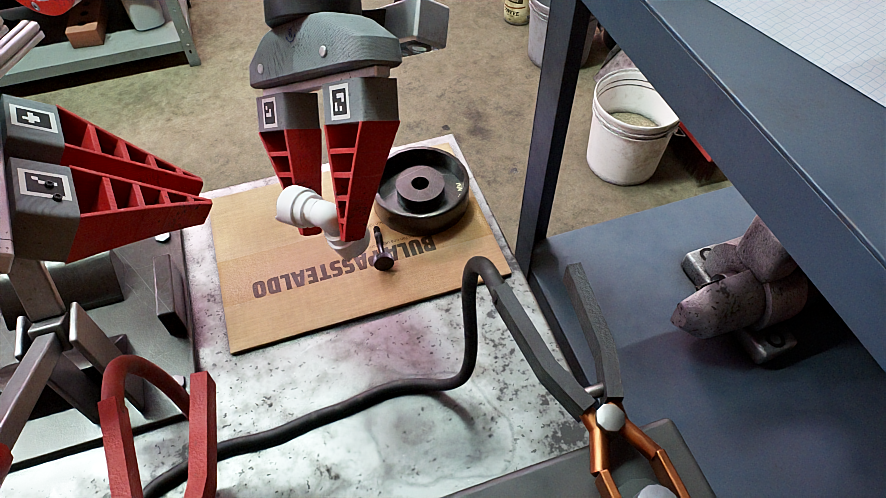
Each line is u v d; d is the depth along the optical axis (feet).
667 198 5.708
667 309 2.030
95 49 6.463
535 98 6.519
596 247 2.178
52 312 1.272
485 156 6.017
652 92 5.690
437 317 1.707
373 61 1.042
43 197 0.818
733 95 0.959
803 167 0.867
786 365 1.913
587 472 0.859
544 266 2.129
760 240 1.731
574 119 6.331
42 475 1.451
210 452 0.832
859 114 0.933
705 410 1.827
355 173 1.117
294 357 1.634
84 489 1.433
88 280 1.680
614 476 0.856
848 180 0.853
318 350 1.646
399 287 1.748
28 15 6.823
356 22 1.075
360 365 1.621
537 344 0.912
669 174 5.886
